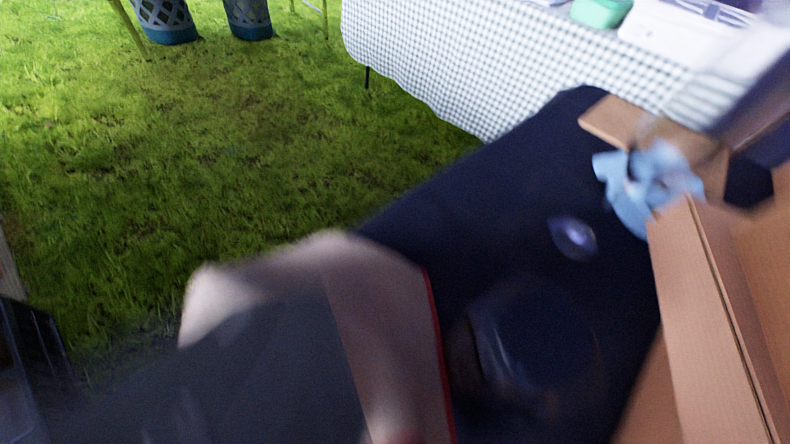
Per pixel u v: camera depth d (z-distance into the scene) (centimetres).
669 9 81.7
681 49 84.9
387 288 23.9
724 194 43.4
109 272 91.1
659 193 40.0
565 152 43.1
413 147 160.1
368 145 153.2
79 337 79.5
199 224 106.3
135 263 92.5
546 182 37.6
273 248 106.3
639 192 37.9
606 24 94.7
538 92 113.7
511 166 38.5
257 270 23.9
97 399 5.2
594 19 95.1
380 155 148.6
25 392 58.3
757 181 47.8
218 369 6.0
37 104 130.3
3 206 98.9
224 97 156.5
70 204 102.0
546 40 103.1
